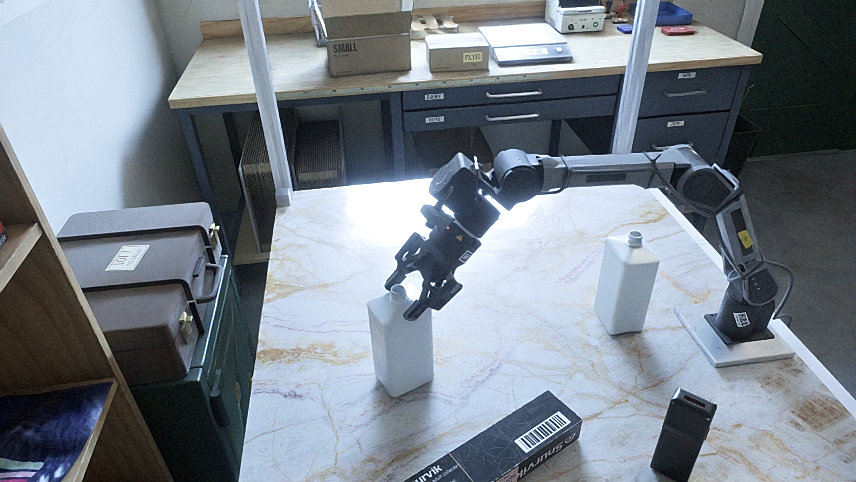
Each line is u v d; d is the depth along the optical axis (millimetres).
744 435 944
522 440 888
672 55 2250
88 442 955
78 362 1038
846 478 879
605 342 1122
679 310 1170
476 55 2128
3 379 1035
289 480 897
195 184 2778
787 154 3484
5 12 1363
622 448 930
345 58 2102
